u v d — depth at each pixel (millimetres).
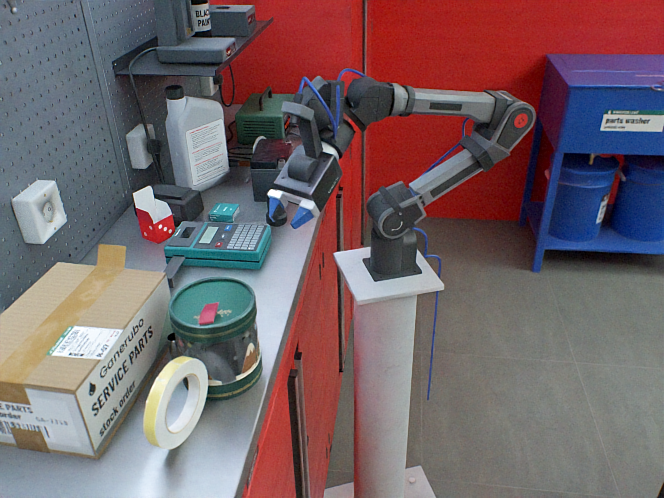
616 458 1945
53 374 750
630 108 2407
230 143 1760
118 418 836
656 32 2723
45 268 1096
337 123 926
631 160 2735
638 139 2469
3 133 966
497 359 2351
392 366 1238
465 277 2840
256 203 1425
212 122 1434
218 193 1475
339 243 1859
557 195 2763
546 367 2309
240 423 844
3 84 961
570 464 1927
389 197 1095
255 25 1669
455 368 2311
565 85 2436
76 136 1177
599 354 2367
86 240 1233
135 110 1425
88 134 1221
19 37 995
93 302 877
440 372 2294
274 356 962
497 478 1886
